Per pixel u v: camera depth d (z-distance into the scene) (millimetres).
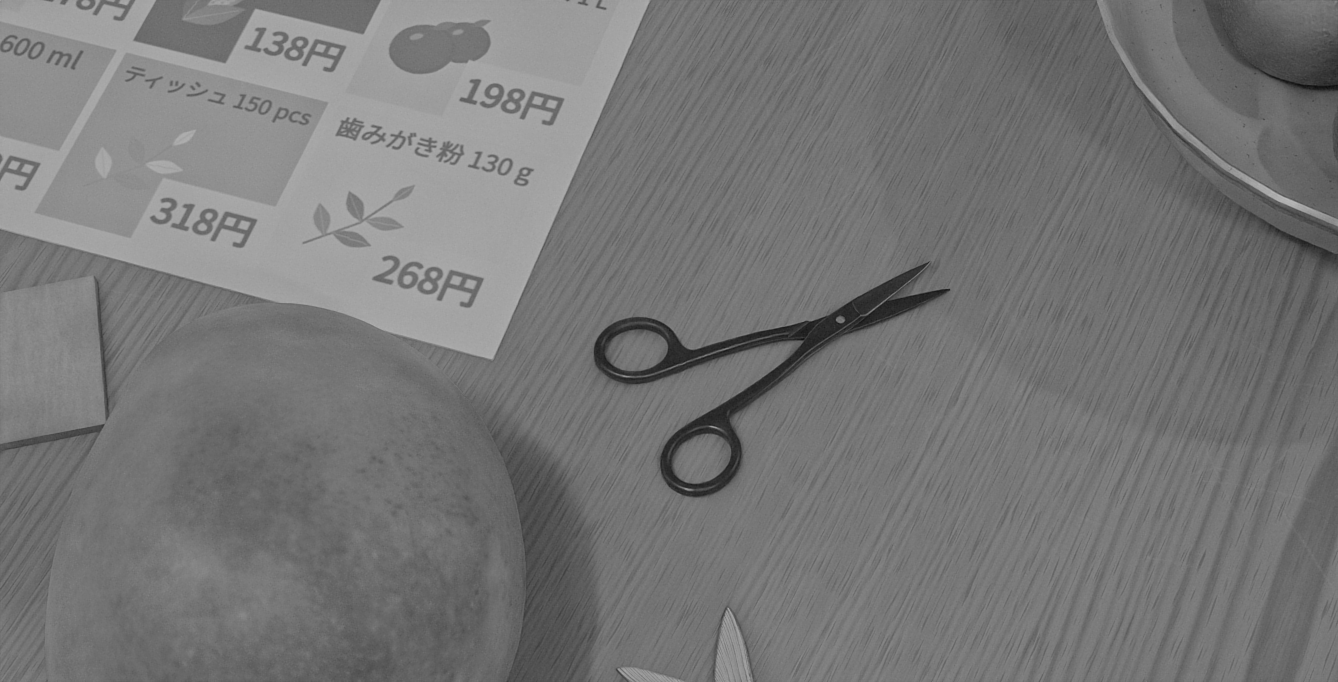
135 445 632
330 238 791
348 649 600
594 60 824
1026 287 767
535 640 711
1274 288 762
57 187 808
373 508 613
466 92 820
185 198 803
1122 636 702
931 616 708
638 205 792
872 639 705
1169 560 714
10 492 747
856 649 704
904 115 806
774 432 744
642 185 797
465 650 623
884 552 720
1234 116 777
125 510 619
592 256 783
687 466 739
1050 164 792
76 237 796
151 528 612
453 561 621
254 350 644
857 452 739
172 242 793
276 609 597
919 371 753
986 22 825
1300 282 763
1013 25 824
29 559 734
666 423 748
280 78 828
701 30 830
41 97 829
